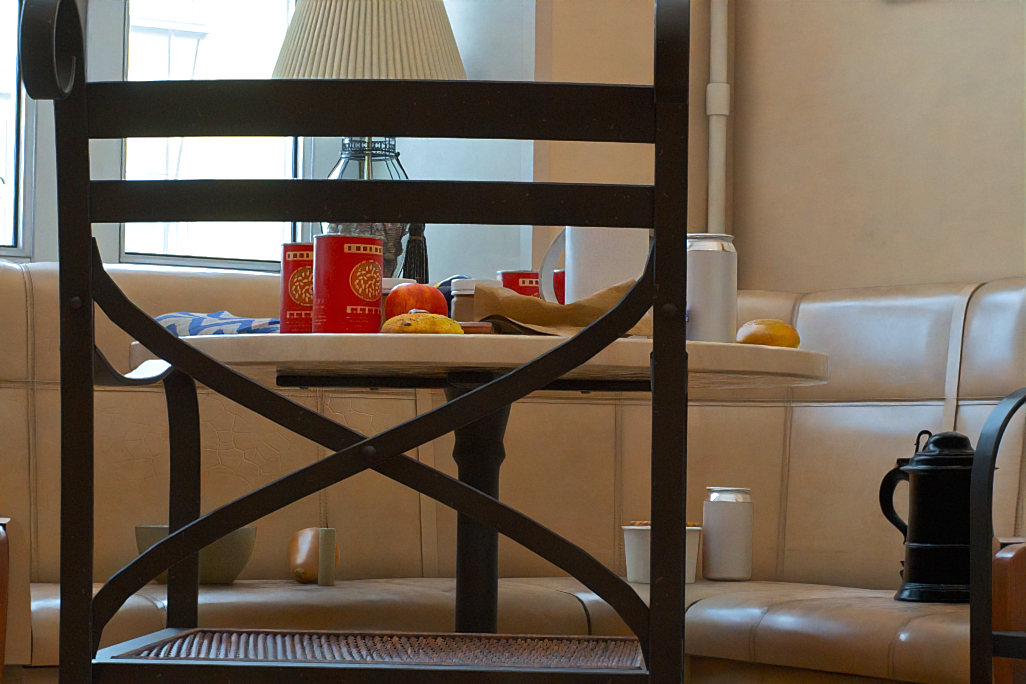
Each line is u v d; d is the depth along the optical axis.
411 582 3.440
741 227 4.174
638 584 3.447
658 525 2.094
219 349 2.734
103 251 4.053
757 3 4.160
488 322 2.804
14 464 3.399
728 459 3.816
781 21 4.104
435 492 2.103
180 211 2.086
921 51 3.816
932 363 3.594
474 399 2.092
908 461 3.216
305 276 2.899
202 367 2.111
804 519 3.739
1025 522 3.396
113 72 4.070
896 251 3.848
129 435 3.486
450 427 2.093
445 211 2.062
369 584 3.337
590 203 2.067
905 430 3.618
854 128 3.941
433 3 3.971
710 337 2.883
